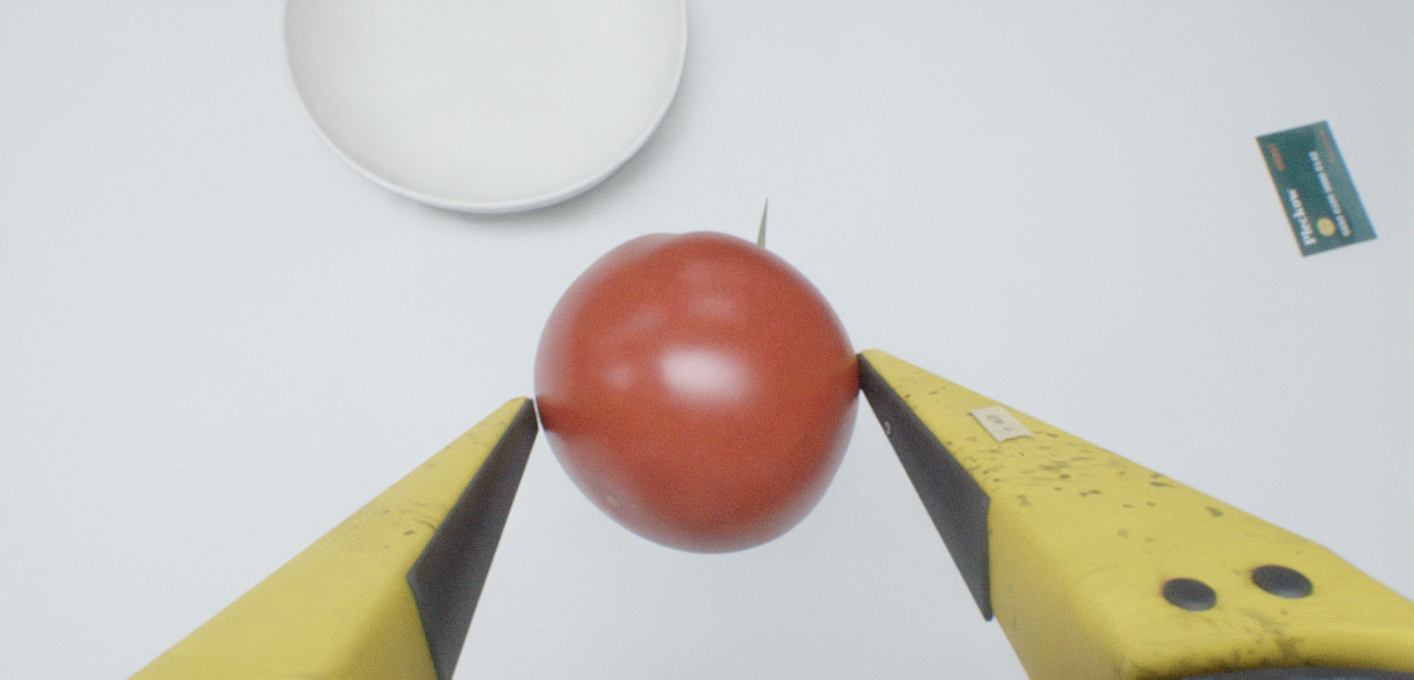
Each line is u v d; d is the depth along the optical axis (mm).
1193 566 76
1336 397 491
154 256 438
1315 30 538
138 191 444
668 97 428
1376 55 538
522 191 444
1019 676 442
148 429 422
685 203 473
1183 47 526
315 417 431
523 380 445
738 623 433
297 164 455
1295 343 495
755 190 479
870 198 485
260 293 440
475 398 441
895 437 141
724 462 144
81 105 449
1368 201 518
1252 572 73
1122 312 487
